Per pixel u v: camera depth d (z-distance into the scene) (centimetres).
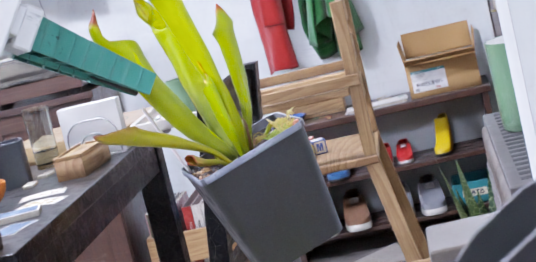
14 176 283.8
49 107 445.2
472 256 30.6
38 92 441.0
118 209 291.3
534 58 88.9
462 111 470.5
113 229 449.5
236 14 473.5
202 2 474.1
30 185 278.6
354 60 289.8
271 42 458.3
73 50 74.4
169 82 298.0
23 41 72.1
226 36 79.2
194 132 79.8
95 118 300.6
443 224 251.4
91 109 301.1
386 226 453.6
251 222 78.7
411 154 452.3
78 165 276.1
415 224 330.2
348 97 474.1
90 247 452.2
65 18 480.6
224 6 473.5
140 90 77.2
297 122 78.5
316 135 477.8
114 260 452.0
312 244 80.1
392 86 471.7
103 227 276.5
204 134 80.2
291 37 472.7
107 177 274.8
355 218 454.5
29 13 72.2
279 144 78.4
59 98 442.6
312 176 79.4
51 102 443.1
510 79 152.3
